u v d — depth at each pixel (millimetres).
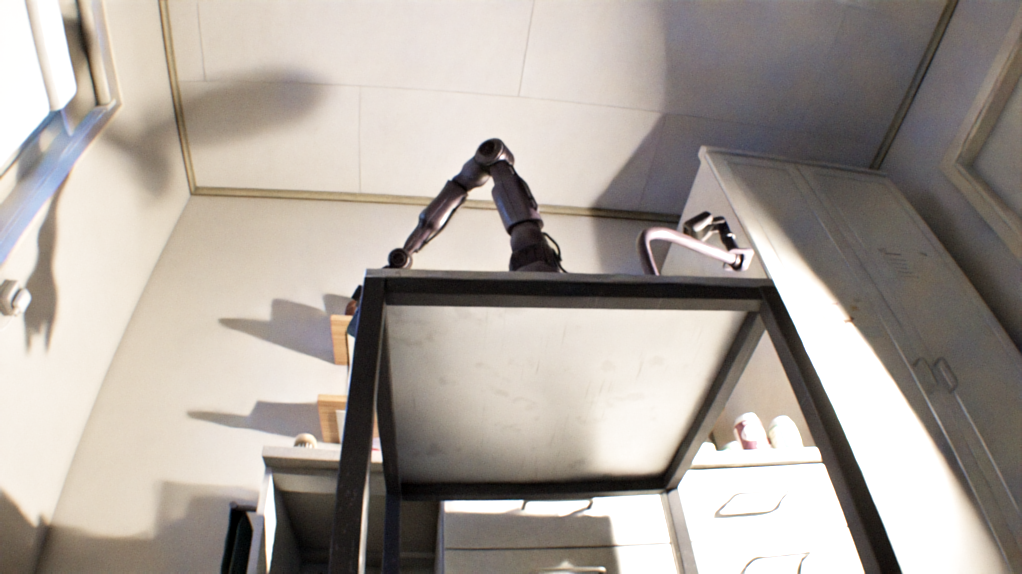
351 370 675
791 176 2155
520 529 1169
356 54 2256
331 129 2465
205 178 2559
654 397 1008
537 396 981
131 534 1490
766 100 2509
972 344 1633
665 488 1179
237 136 2439
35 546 1362
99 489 1560
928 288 1800
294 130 2451
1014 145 2003
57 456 1521
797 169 2220
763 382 1729
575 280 817
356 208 2637
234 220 2477
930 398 1451
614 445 1099
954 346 1614
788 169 2197
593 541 1169
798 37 2312
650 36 2293
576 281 818
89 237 1704
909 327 1645
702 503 1258
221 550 1516
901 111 2540
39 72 526
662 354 934
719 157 2173
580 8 2201
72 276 1614
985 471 1294
